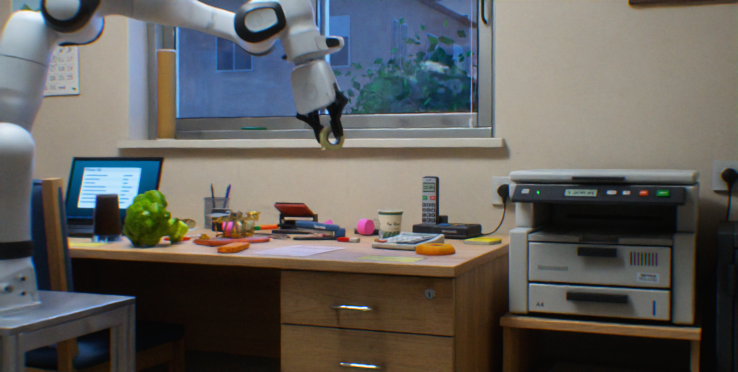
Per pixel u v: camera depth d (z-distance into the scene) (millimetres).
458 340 1967
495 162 2642
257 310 2815
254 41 1942
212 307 2874
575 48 2549
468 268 2001
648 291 2064
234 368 2982
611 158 2520
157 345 2534
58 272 2180
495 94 2638
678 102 2451
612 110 2515
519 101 2611
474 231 2519
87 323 1875
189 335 2909
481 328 2155
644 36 2479
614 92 2512
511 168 2624
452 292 1930
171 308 2931
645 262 2064
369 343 2003
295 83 1982
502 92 2629
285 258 2047
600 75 2525
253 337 2822
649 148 2481
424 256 2075
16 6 3273
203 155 3007
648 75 2478
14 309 1830
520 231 2183
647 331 2047
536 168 2598
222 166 2981
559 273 2137
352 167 2809
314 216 2689
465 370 2023
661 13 2462
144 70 3196
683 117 2447
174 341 2601
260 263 2070
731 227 2170
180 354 2609
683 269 2046
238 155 2958
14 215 1870
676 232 2121
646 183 2079
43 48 1900
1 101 1881
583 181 2126
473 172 2667
